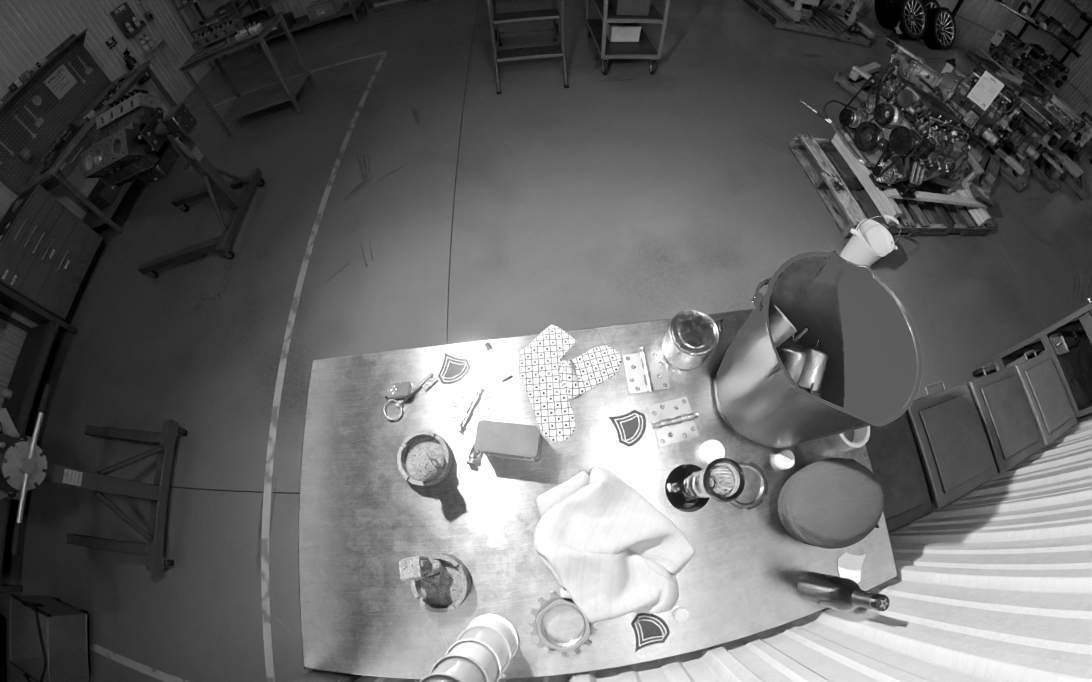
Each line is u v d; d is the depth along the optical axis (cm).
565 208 222.0
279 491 147.4
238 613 119.0
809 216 224.6
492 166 239.3
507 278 199.8
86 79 190.5
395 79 300.8
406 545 65.7
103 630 97.6
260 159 257.2
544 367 82.4
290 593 126.9
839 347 71.4
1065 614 22.7
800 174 243.3
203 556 128.5
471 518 68.7
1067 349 122.3
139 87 265.1
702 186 232.7
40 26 122.7
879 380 59.1
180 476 145.0
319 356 178.9
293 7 374.1
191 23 319.4
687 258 206.6
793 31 377.2
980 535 61.4
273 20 222.9
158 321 187.4
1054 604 25.6
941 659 30.1
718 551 65.7
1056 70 393.8
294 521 141.8
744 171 241.2
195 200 225.4
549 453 74.7
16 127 129.5
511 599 62.0
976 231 220.2
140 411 158.9
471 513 69.1
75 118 191.2
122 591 110.9
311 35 382.4
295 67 336.7
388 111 275.3
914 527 97.1
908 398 47.9
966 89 218.9
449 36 340.8
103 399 159.9
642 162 241.7
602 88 284.2
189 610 115.0
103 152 126.2
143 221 233.9
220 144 275.4
